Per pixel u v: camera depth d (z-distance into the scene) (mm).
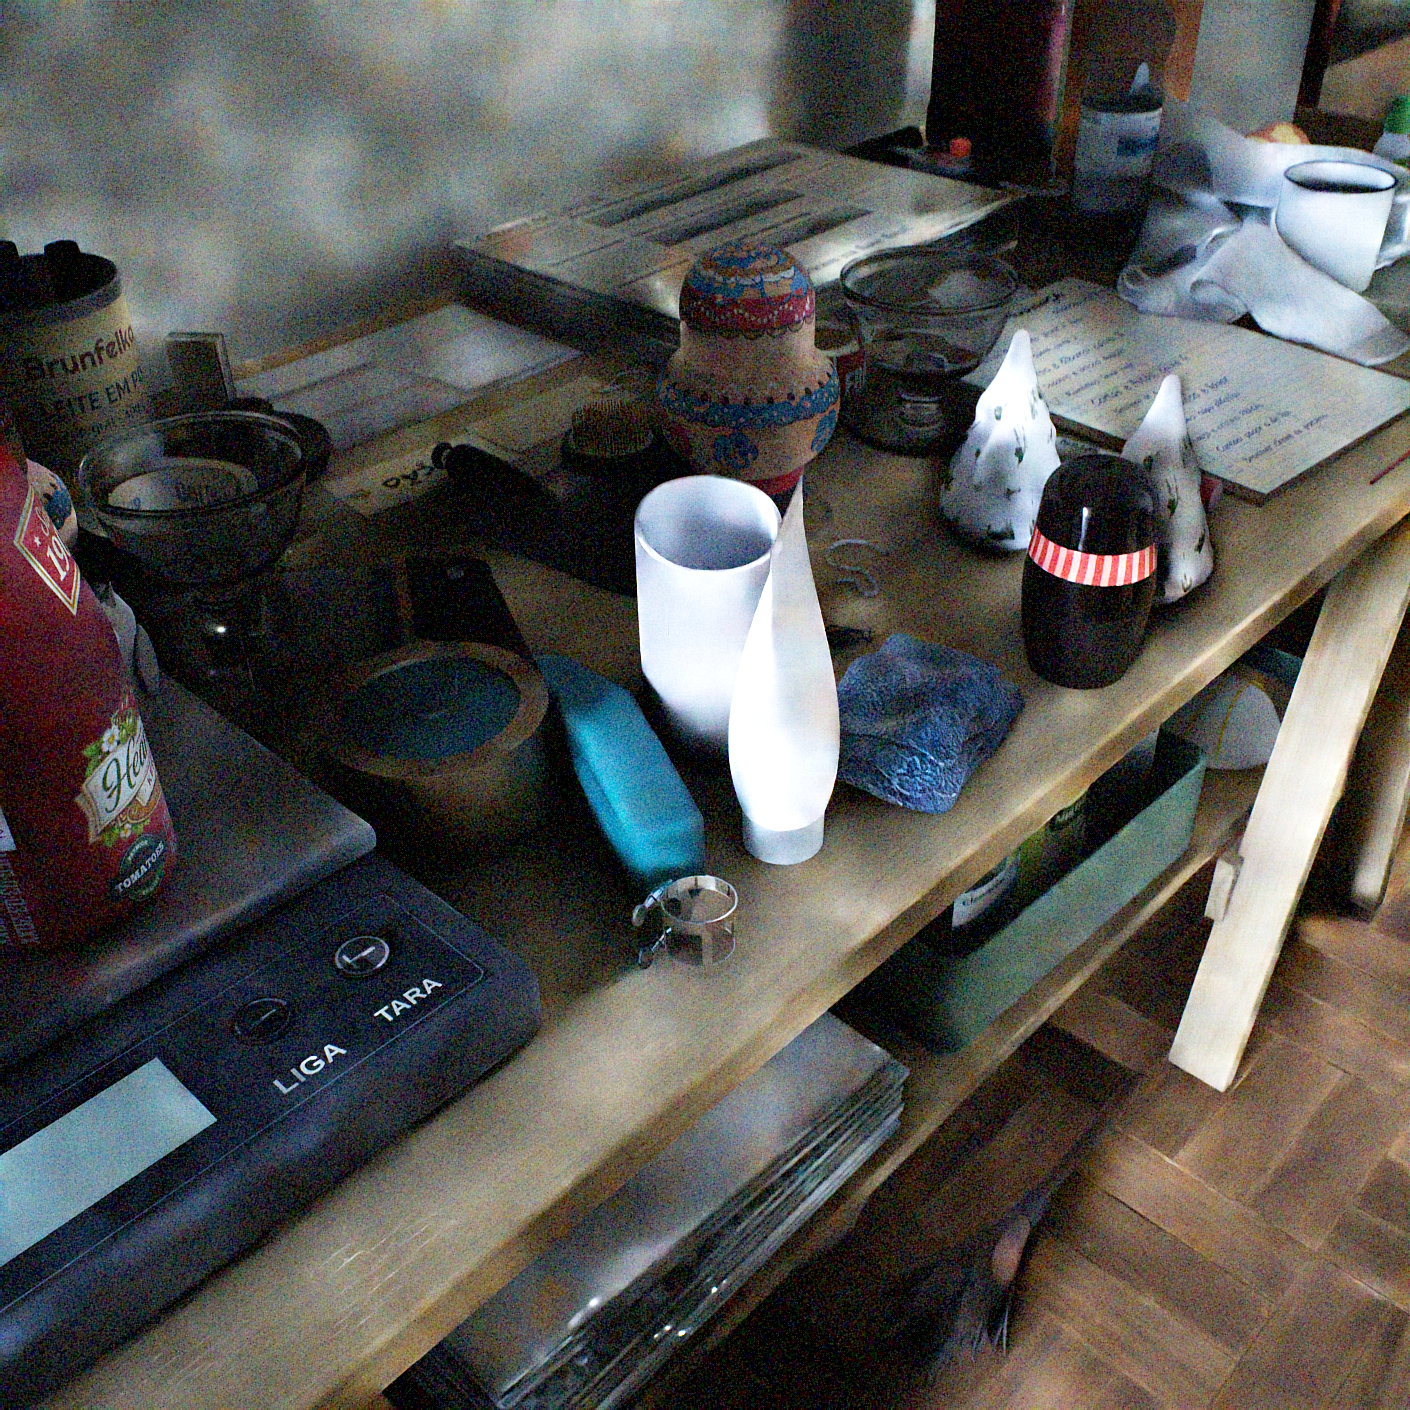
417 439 976
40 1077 497
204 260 1071
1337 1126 1423
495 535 865
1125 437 946
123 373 901
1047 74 1409
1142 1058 1494
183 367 974
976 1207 1358
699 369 856
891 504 893
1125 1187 1373
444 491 917
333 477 935
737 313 826
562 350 1080
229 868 554
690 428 860
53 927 511
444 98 1163
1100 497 677
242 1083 492
